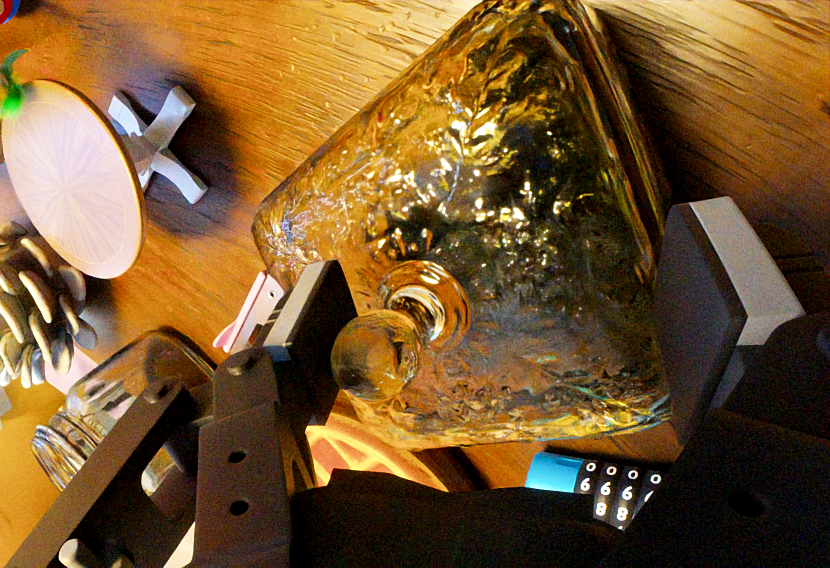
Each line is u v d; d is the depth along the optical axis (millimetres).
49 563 76
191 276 242
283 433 57
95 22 140
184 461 95
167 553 93
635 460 99
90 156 142
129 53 144
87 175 152
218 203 184
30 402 1636
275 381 68
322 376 83
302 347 76
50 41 164
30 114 143
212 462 58
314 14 87
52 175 168
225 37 113
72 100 123
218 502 53
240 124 140
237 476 54
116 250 179
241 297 223
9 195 321
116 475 80
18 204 322
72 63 168
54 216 193
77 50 159
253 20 101
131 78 155
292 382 78
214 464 58
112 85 166
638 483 92
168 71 140
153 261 258
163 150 174
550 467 120
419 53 77
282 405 65
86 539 80
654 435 89
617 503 98
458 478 168
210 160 166
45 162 163
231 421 61
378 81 91
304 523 51
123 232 165
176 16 116
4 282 283
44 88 126
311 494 53
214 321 257
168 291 270
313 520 50
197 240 215
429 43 73
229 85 129
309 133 123
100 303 351
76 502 83
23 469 1972
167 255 243
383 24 77
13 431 1700
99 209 164
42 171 170
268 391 68
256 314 200
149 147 172
